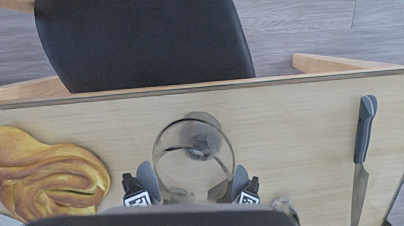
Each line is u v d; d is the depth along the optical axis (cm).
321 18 77.5
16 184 26.4
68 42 40.3
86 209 32.0
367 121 30.1
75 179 27.5
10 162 24.4
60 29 39.1
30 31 68.1
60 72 43.4
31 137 25.8
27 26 67.3
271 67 85.0
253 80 27.0
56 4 37.1
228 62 46.3
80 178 27.5
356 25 80.5
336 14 77.5
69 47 40.8
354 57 87.3
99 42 40.8
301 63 73.6
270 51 81.5
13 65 72.6
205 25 41.7
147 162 18.1
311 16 76.7
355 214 42.2
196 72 46.3
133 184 16.7
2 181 25.4
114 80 44.9
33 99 24.7
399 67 28.9
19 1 35.2
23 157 24.7
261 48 80.5
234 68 47.3
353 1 75.9
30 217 29.0
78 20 38.6
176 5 39.2
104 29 39.8
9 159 24.3
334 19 78.3
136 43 41.7
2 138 23.9
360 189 37.6
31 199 27.1
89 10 38.0
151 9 39.0
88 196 29.3
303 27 78.4
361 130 31.3
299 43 81.4
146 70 44.6
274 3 72.9
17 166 25.1
